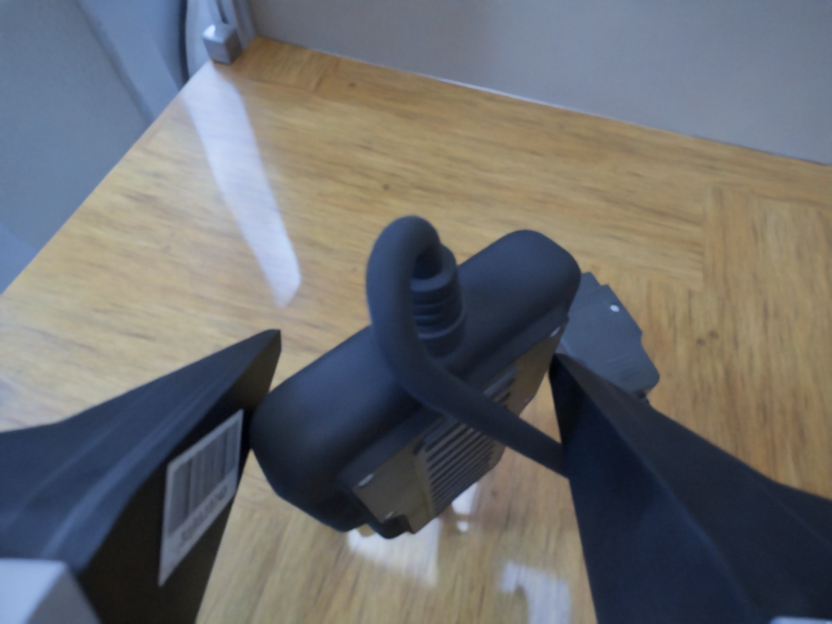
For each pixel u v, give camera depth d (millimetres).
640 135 306
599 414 75
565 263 92
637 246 260
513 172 284
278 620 167
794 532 51
